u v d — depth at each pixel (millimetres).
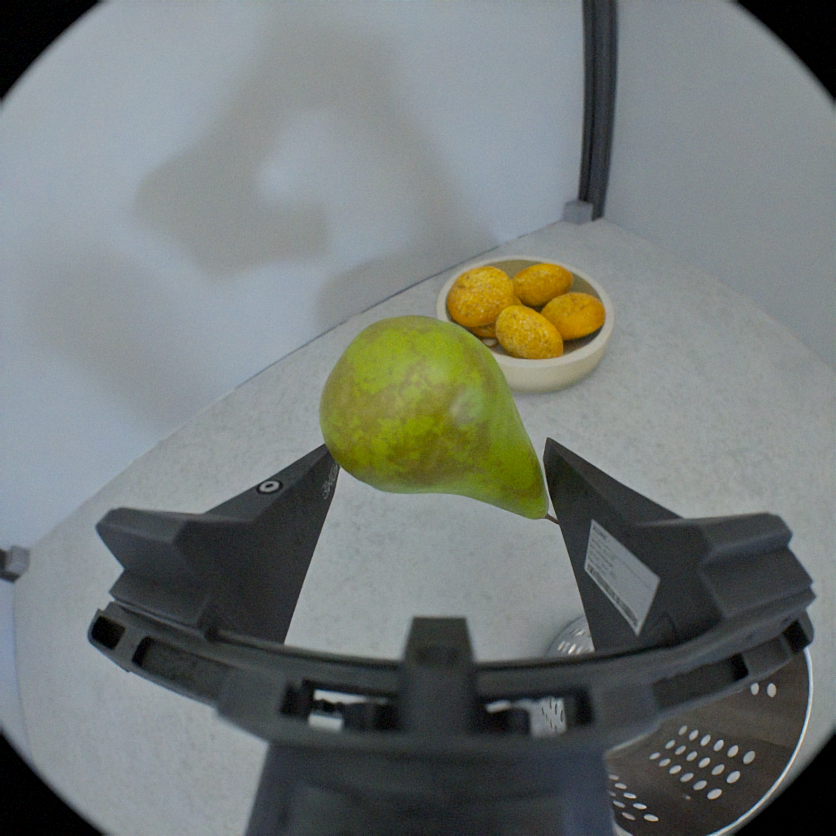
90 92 119
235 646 55
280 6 151
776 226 260
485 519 276
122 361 304
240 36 158
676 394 304
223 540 64
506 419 100
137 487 362
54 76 86
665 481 259
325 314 433
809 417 245
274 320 396
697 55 192
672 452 272
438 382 85
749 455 248
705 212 351
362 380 89
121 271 247
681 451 270
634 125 353
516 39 259
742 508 224
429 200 392
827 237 198
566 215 525
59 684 205
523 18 236
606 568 77
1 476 248
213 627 56
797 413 253
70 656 230
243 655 54
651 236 466
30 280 183
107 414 326
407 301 459
